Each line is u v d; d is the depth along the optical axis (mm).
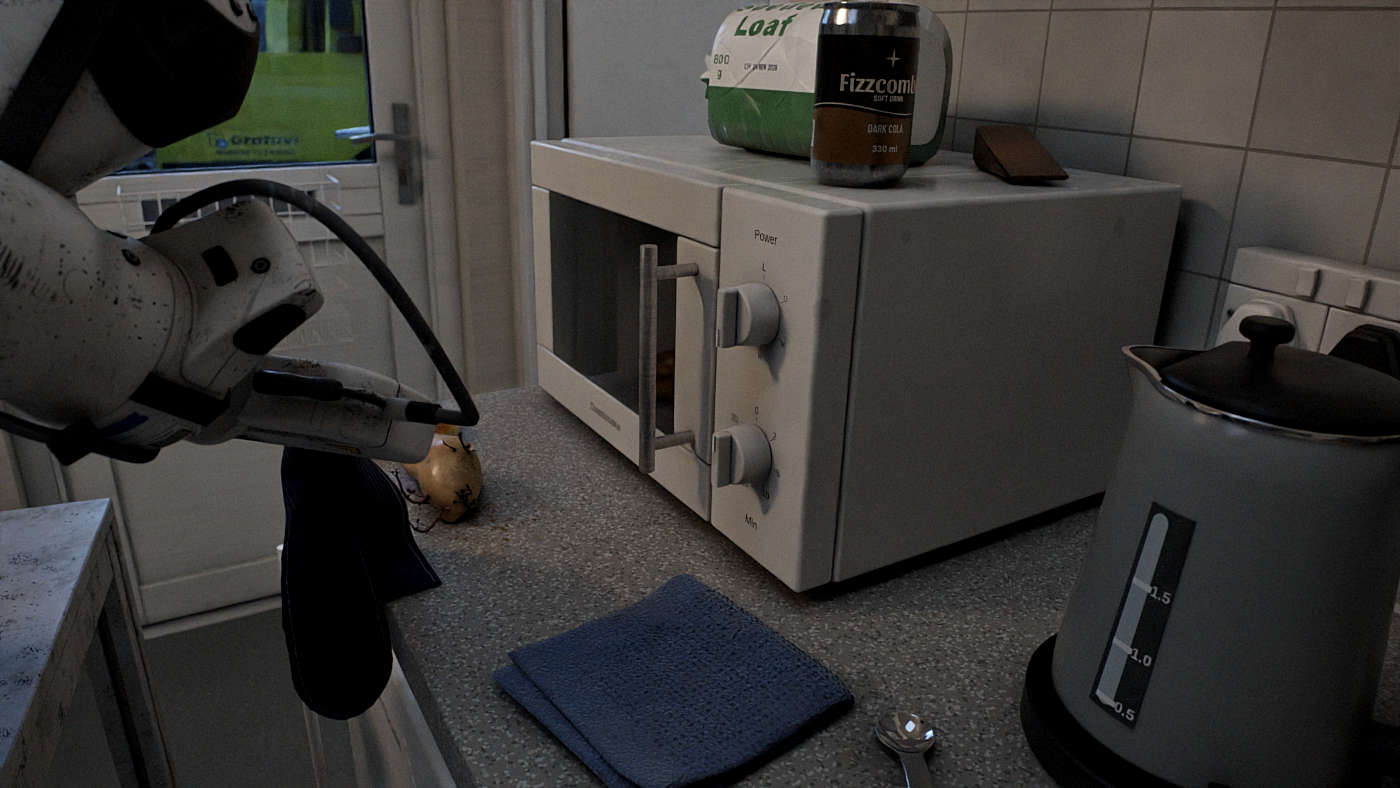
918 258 565
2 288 300
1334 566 380
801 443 572
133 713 787
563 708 493
